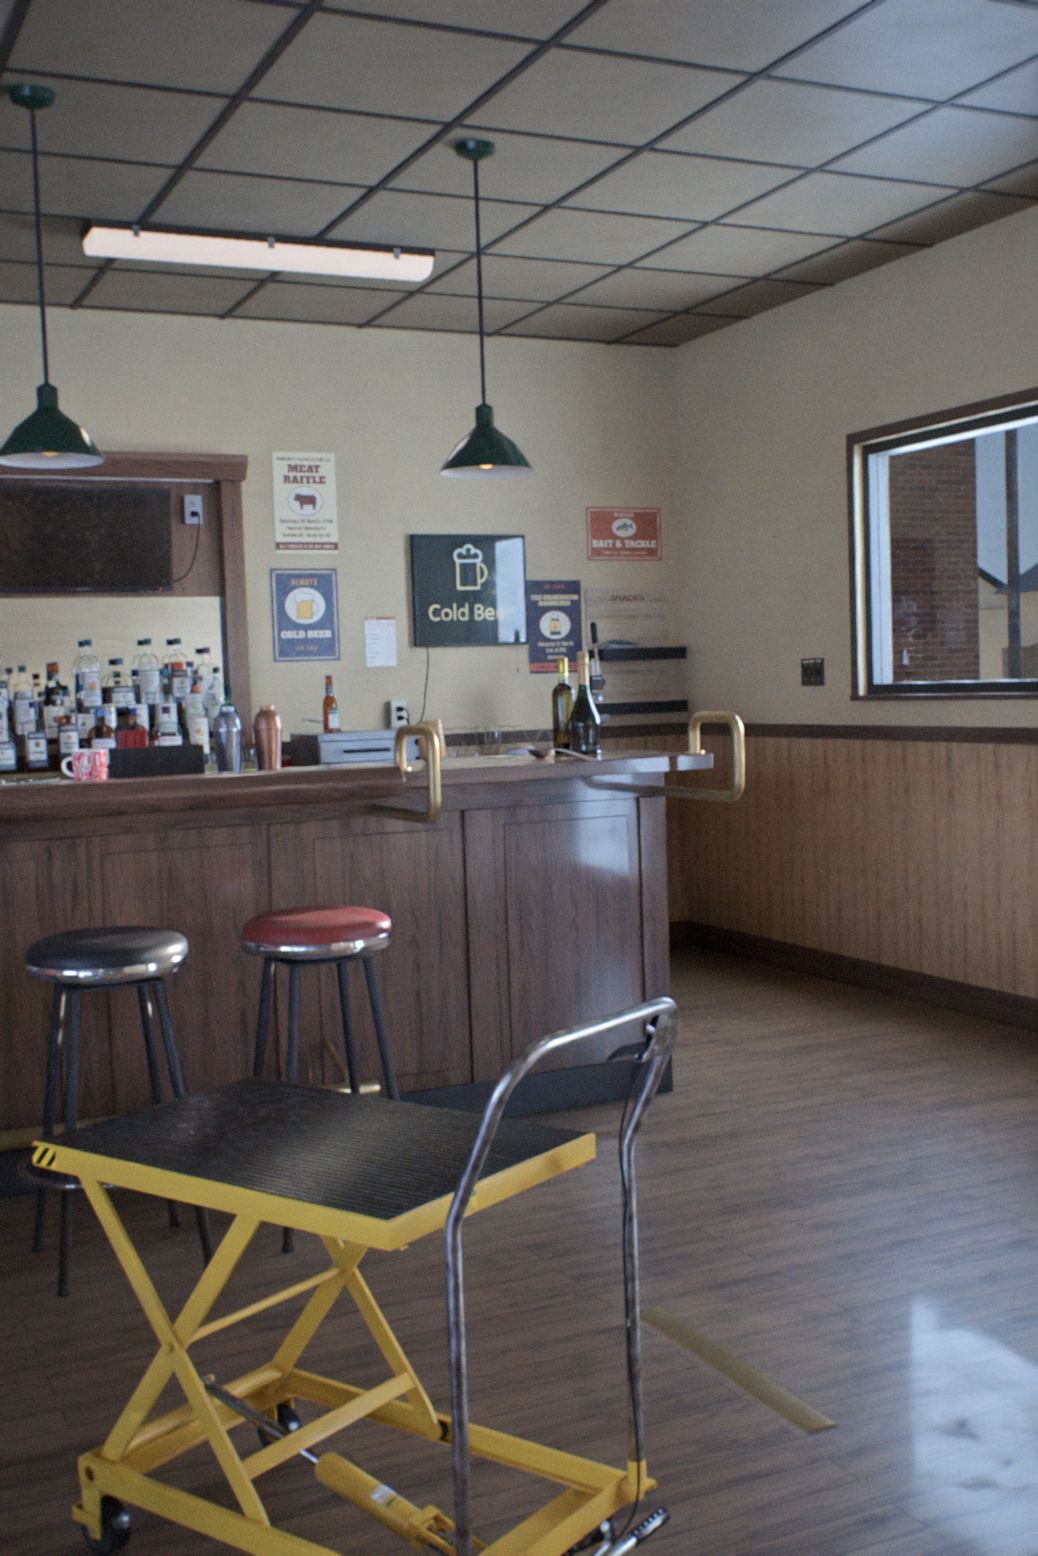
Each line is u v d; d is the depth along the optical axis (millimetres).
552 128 4588
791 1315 3281
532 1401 2928
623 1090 5012
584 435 7534
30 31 3797
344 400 7030
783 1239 3723
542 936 4878
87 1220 4027
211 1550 2456
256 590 6897
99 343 6576
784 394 6905
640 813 4999
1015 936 5813
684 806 7846
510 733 7426
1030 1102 4819
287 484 6932
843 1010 6220
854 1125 4639
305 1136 2405
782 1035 5826
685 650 7614
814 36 3988
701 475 7539
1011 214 5619
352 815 4598
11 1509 2600
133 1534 2510
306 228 5499
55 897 4254
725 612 7420
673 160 4909
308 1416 2898
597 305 6774
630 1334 2312
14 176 4846
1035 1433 2740
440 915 4732
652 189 5193
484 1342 3198
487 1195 2169
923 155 4941
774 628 7072
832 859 6784
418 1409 2557
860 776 6579
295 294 6411
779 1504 2535
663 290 6552
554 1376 3031
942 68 4229
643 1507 2540
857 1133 4557
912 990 6347
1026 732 5694
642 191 5211
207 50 3946
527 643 7411
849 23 3904
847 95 4404
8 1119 4232
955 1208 3896
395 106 4372
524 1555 2145
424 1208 2064
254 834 4490
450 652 7290
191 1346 3227
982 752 5915
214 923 4446
